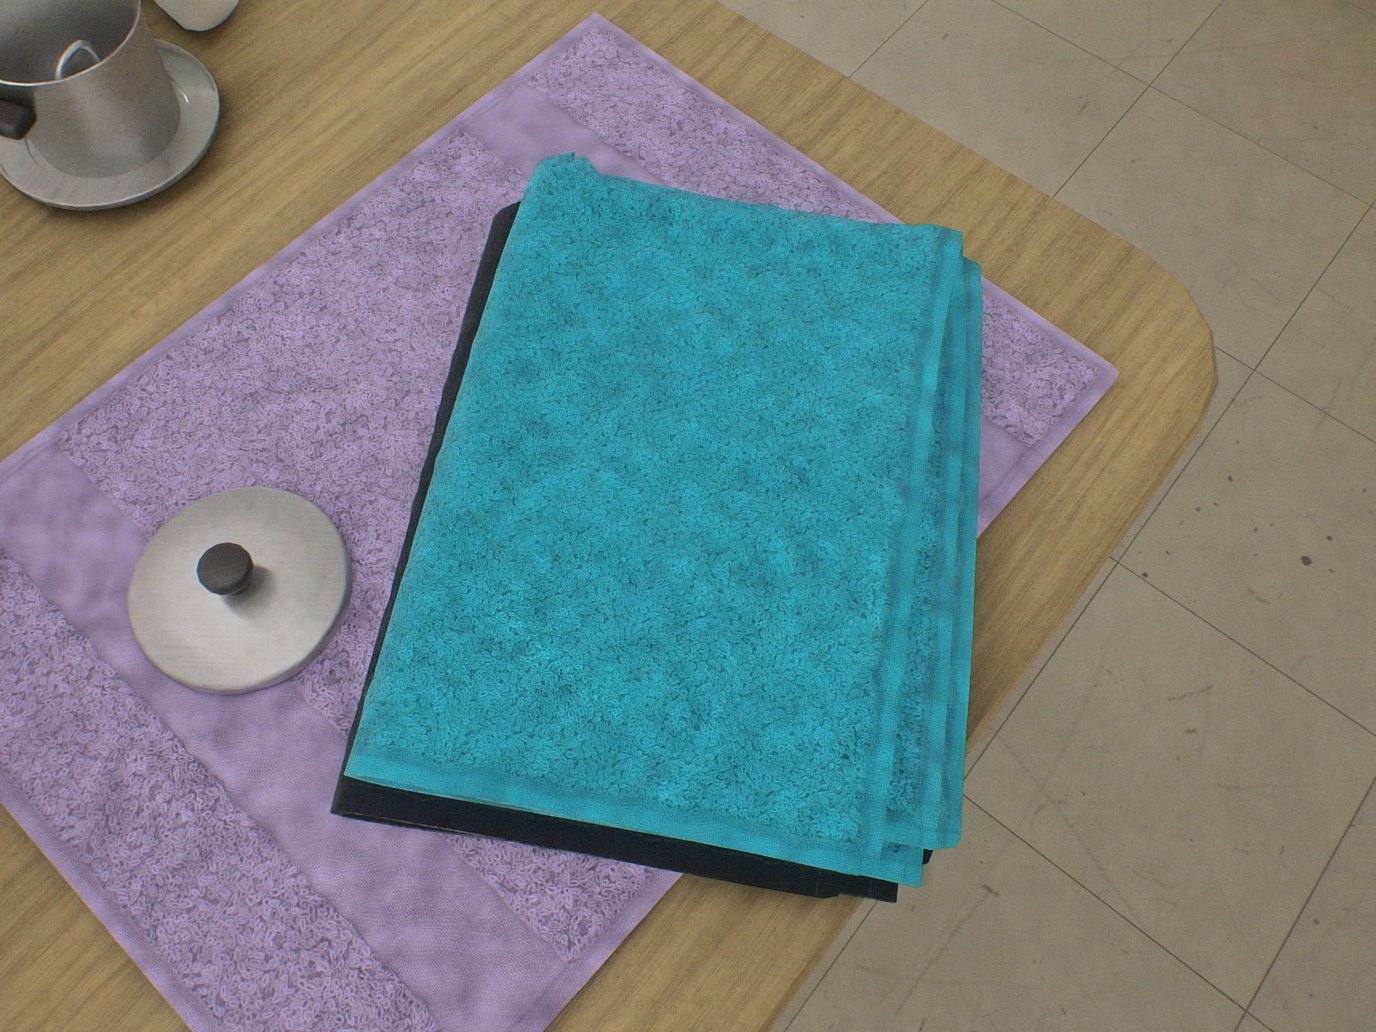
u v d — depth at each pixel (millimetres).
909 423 399
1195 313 464
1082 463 434
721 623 368
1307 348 1337
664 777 347
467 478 384
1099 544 420
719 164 489
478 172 486
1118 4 1572
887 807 353
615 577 374
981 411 439
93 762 379
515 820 357
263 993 350
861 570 376
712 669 361
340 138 499
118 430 432
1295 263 1389
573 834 355
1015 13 1563
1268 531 1238
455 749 350
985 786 1120
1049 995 1040
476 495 382
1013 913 1070
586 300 419
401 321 454
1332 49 1539
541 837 355
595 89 506
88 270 468
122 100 452
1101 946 1059
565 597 371
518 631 366
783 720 354
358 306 457
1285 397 1309
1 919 362
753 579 374
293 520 409
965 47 1535
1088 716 1150
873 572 375
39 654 395
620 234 427
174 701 388
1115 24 1556
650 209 429
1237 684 1165
